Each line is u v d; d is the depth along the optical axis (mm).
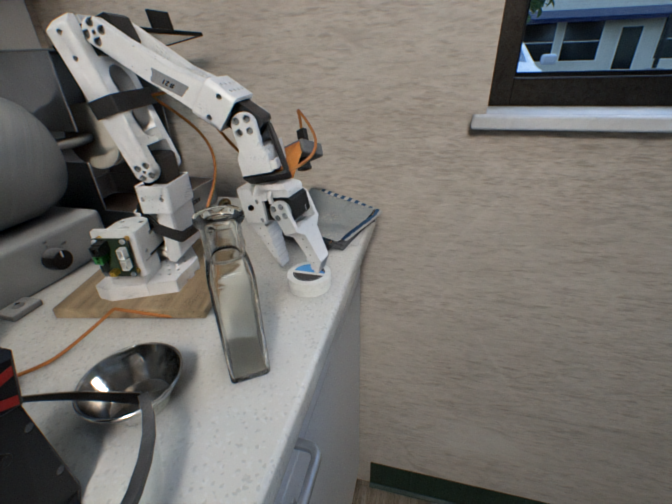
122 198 674
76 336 343
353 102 567
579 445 795
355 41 525
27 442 180
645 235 555
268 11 535
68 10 609
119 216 512
